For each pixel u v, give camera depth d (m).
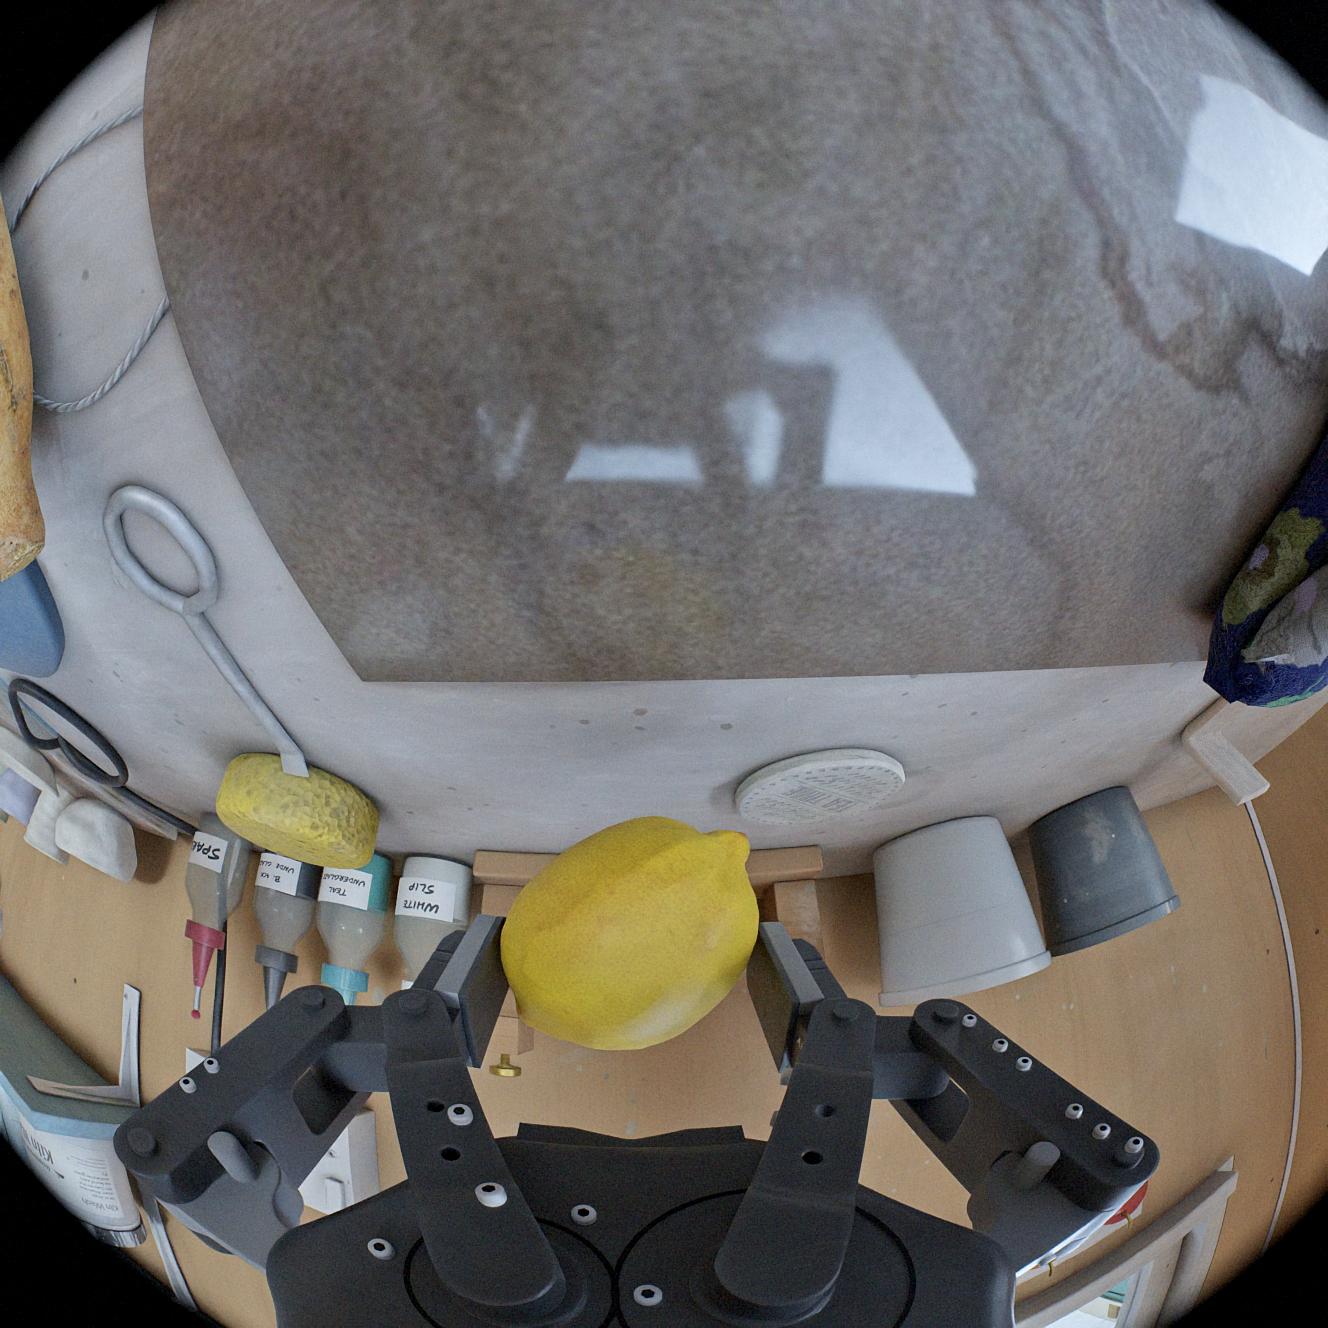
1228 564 0.088
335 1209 0.107
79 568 0.070
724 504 0.078
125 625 0.089
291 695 0.119
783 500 0.078
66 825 0.168
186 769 0.168
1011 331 0.053
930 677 0.125
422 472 0.069
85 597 0.078
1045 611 0.102
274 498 0.068
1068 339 0.053
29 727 0.132
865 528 0.083
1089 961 0.261
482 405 0.062
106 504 0.057
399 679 0.111
